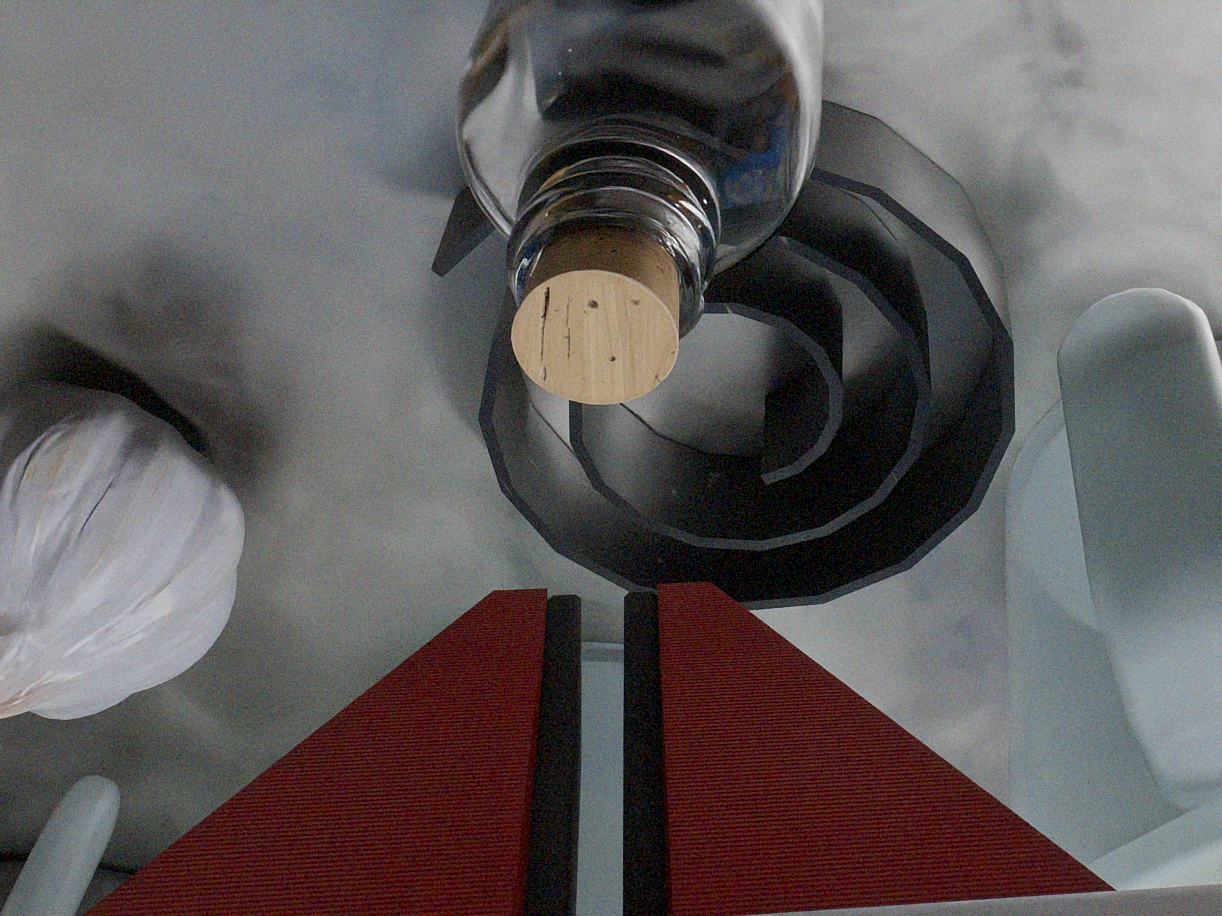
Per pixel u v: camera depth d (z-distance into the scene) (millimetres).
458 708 93
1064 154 277
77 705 270
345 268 284
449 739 89
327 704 326
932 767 87
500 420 278
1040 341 293
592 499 297
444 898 75
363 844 79
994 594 317
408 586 314
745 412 298
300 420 297
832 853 79
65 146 272
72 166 274
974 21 266
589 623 319
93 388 293
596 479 279
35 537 261
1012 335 292
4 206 277
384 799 83
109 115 270
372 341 290
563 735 96
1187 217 282
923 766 87
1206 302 290
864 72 269
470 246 259
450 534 309
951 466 293
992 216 281
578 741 103
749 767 87
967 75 270
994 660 325
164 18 263
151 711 326
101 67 267
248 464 301
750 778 86
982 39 267
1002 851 79
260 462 301
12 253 281
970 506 283
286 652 320
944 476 293
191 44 265
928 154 276
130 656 268
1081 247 284
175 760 332
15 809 337
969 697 329
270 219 279
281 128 272
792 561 298
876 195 256
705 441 301
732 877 77
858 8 265
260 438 298
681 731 90
